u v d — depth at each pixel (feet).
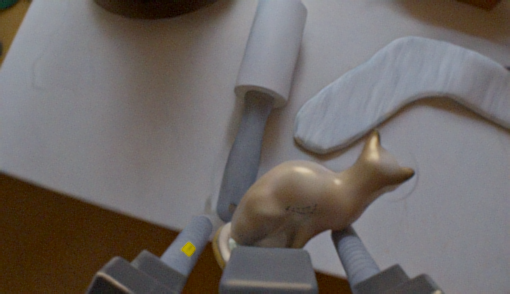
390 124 1.261
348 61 1.307
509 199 1.215
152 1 1.289
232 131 1.242
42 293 4.014
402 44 1.299
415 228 1.188
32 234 4.154
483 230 1.191
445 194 1.214
